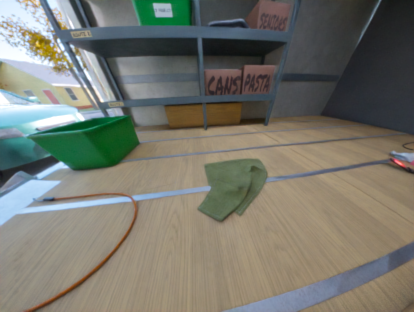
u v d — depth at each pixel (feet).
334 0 2.775
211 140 2.690
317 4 2.813
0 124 3.456
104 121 2.326
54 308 0.539
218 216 0.986
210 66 3.481
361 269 0.636
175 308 0.560
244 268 0.695
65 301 0.567
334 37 3.372
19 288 0.592
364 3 2.843
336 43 3.489
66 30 1.776
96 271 0.691
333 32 3.281
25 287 0.600
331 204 1.062
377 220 0.891
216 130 3.412
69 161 1.604
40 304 0.532
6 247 0.784
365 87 3.549
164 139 2.872
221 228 0.921
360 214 0.952
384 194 1.118
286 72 3.905
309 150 2.077
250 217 0.994
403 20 2.465
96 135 1.485
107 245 0.826
